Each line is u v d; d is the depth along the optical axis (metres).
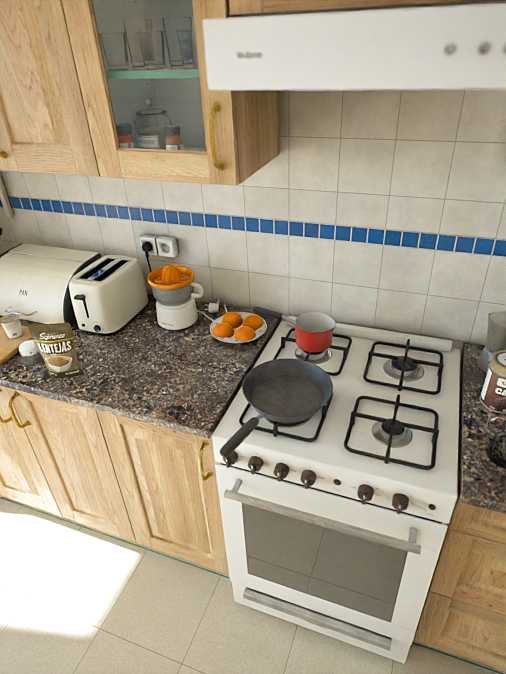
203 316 1.706
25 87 1.198
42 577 1.849
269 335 1.598
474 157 1.221
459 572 1.225
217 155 1.113
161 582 1.812
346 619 1.466
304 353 1.487
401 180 1.314
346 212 1.418
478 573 1.206
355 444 1.178
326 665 1.556
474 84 0.759
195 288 1.777
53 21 1.080
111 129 1.175
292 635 1.636
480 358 1.381
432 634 1.420
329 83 0.832
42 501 1.887
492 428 1.188
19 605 1.762
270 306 1.700
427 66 0.768
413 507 1.104
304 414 1.150
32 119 1.242
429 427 1.216
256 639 1.631
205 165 1.138
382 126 1.258
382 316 1.562
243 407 1.309
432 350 1.468
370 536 1.115
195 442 1.326
